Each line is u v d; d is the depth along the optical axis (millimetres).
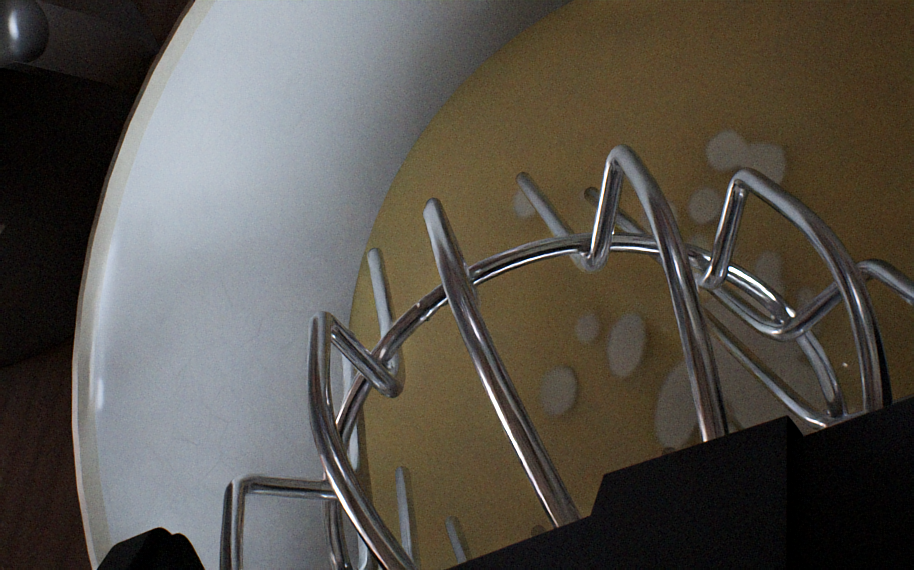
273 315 265
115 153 238
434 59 274
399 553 124
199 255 252
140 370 240
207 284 254
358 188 277
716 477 69
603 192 170
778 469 67
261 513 251
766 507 63
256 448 256
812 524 63
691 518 66
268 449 258
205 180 251
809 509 65
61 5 314
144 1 363
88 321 232
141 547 142
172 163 244
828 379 184
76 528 336
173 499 238
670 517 67
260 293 263
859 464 67
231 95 250
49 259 314
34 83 295
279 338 266
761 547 59
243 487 170
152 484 235
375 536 125
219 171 253
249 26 246
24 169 294
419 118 280
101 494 225
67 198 310
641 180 150
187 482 242
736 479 68
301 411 267
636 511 69
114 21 337
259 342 262
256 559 245
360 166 276
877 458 67
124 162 236
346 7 257
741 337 248
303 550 253
